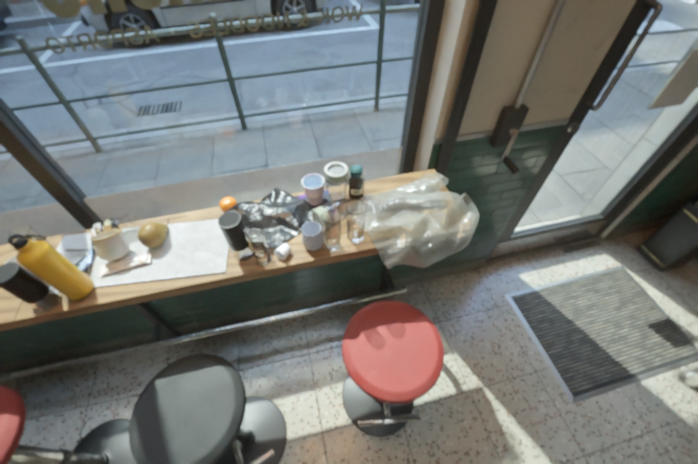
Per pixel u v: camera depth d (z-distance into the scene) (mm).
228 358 1777
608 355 1744
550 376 1686
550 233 2080
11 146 957
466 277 2091
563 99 1189
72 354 1749
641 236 2287
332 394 1651
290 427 1557
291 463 1462
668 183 1872
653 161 1735
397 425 1543
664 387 1635
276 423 1555
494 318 1904
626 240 2265
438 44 1030
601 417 1555
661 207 2101
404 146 1355
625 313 1901
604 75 1191
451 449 1487
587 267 2124
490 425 1547
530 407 1593
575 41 1013
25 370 1478
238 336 1859
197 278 933
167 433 894
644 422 1535
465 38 925
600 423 1539
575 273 2096
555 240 2178
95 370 1741
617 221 2145
